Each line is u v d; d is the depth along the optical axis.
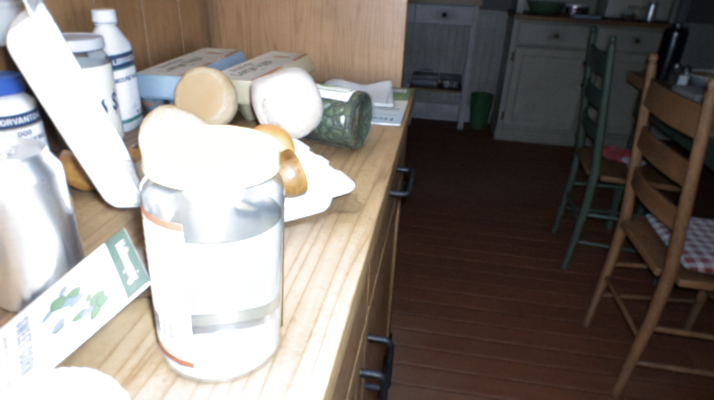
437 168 3.037
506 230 2.354
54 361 0.291
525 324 1.737
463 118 3.726
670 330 1.316
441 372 1.516
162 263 0.276
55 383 0.222
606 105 1.739
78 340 0.295
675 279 1.245
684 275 1.250
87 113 0.350
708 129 1.068
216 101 0.728
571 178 2.208
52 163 0.341
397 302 1.823
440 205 2.572
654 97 1.282
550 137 3.512
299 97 0.609
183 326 0.290
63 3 0.664
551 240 2.283
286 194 0.534
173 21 0.942
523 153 3.347
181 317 0.287
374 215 0.527
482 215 2.487
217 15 1.076
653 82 1.305
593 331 1.715
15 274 0.338
